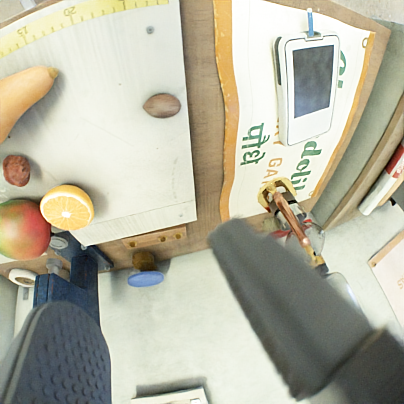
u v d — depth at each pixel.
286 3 0.145
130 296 0.515
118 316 0.475
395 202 0.515
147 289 0.529
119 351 0.410
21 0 0.280
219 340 0.430
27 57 0.107
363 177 0.385
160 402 0.301
